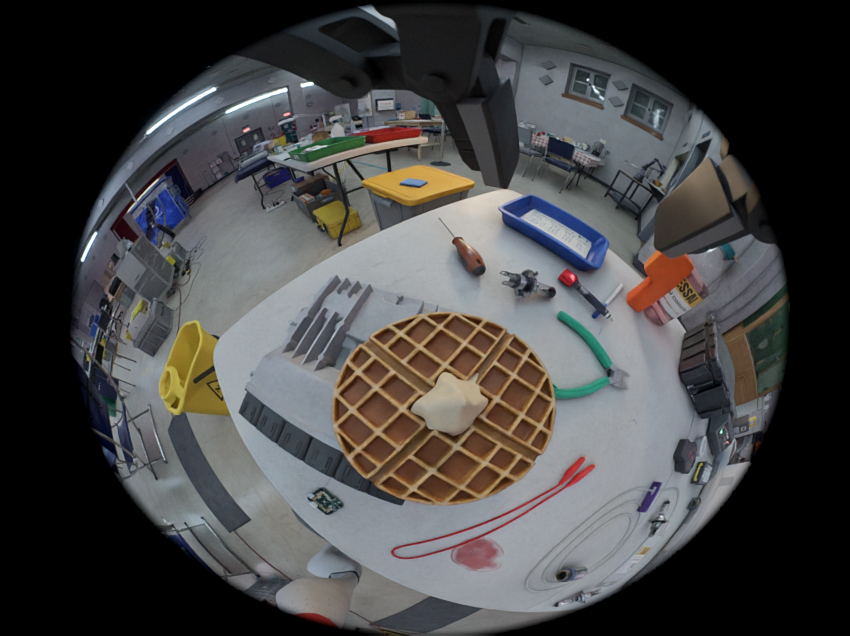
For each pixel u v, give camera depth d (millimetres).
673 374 191
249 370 195
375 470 108
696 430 117
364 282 262
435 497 101
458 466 117
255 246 1403
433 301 249
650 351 216
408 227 322
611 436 160
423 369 157
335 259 283
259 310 238
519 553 86
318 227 1391
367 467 113
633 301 247
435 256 287
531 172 2460
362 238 1379
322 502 124
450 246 299
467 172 2151
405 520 124
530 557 78
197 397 471
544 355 217
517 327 234
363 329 204
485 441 128
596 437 163
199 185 4082
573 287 256
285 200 1851
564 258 292
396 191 719
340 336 195
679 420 145
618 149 1933
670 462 107
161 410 557
